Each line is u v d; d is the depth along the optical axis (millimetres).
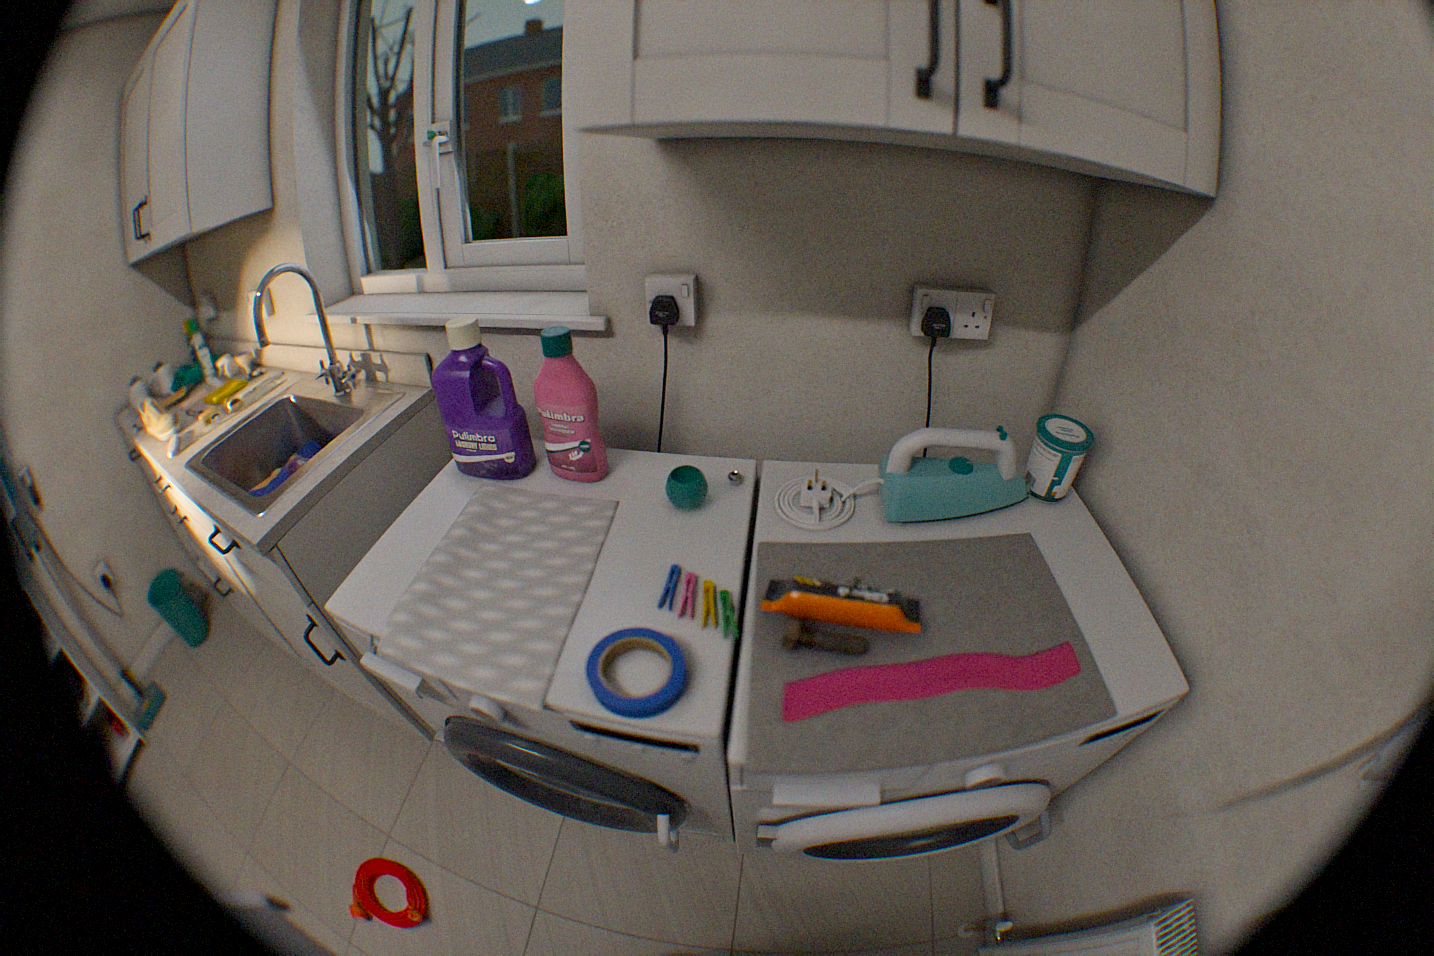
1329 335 228
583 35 407
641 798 477
